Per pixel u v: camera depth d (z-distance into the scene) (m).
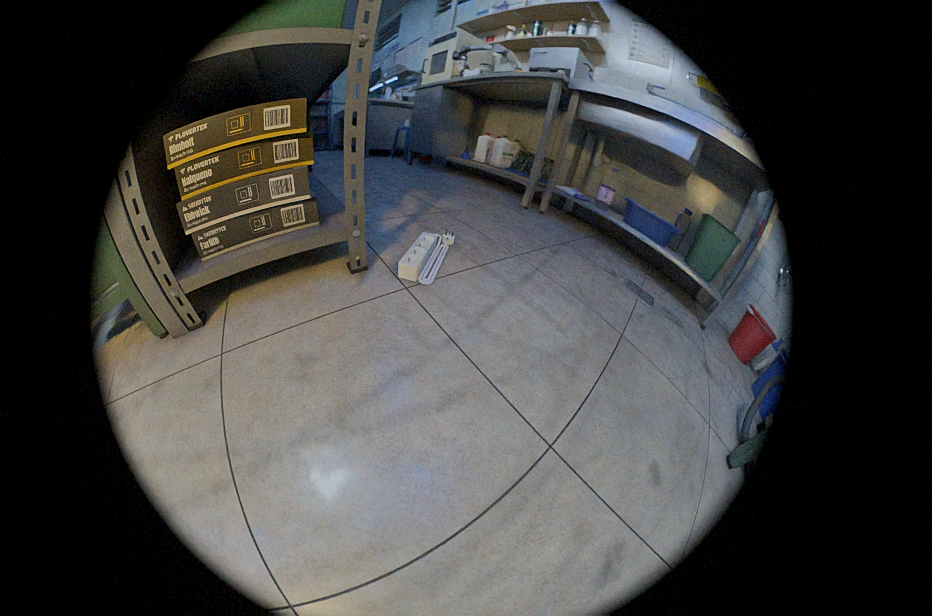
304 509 0.150
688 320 0.601
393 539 0.148
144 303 0.174
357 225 0.413
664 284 0.836
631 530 0.132
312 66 0.261
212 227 0.250
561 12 0.484
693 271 0.613
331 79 0.358
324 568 0.102
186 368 0.218
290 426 0.221
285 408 0.237
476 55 1.102
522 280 0.560
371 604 0.079
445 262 0.568
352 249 0.441
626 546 0.113
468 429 0.264
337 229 0.394
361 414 0.258
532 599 0.087
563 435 0.262
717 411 0.262
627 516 0.151
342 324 0.367
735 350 0.484
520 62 1.082
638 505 0.159
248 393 0.234
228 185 0.230
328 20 0.126
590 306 0.524
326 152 3.503
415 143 1.771
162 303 0.198
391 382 0.302
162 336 0.227
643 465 0.209
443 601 0.092
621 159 0.960
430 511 0.180
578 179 1.240
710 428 0.230
